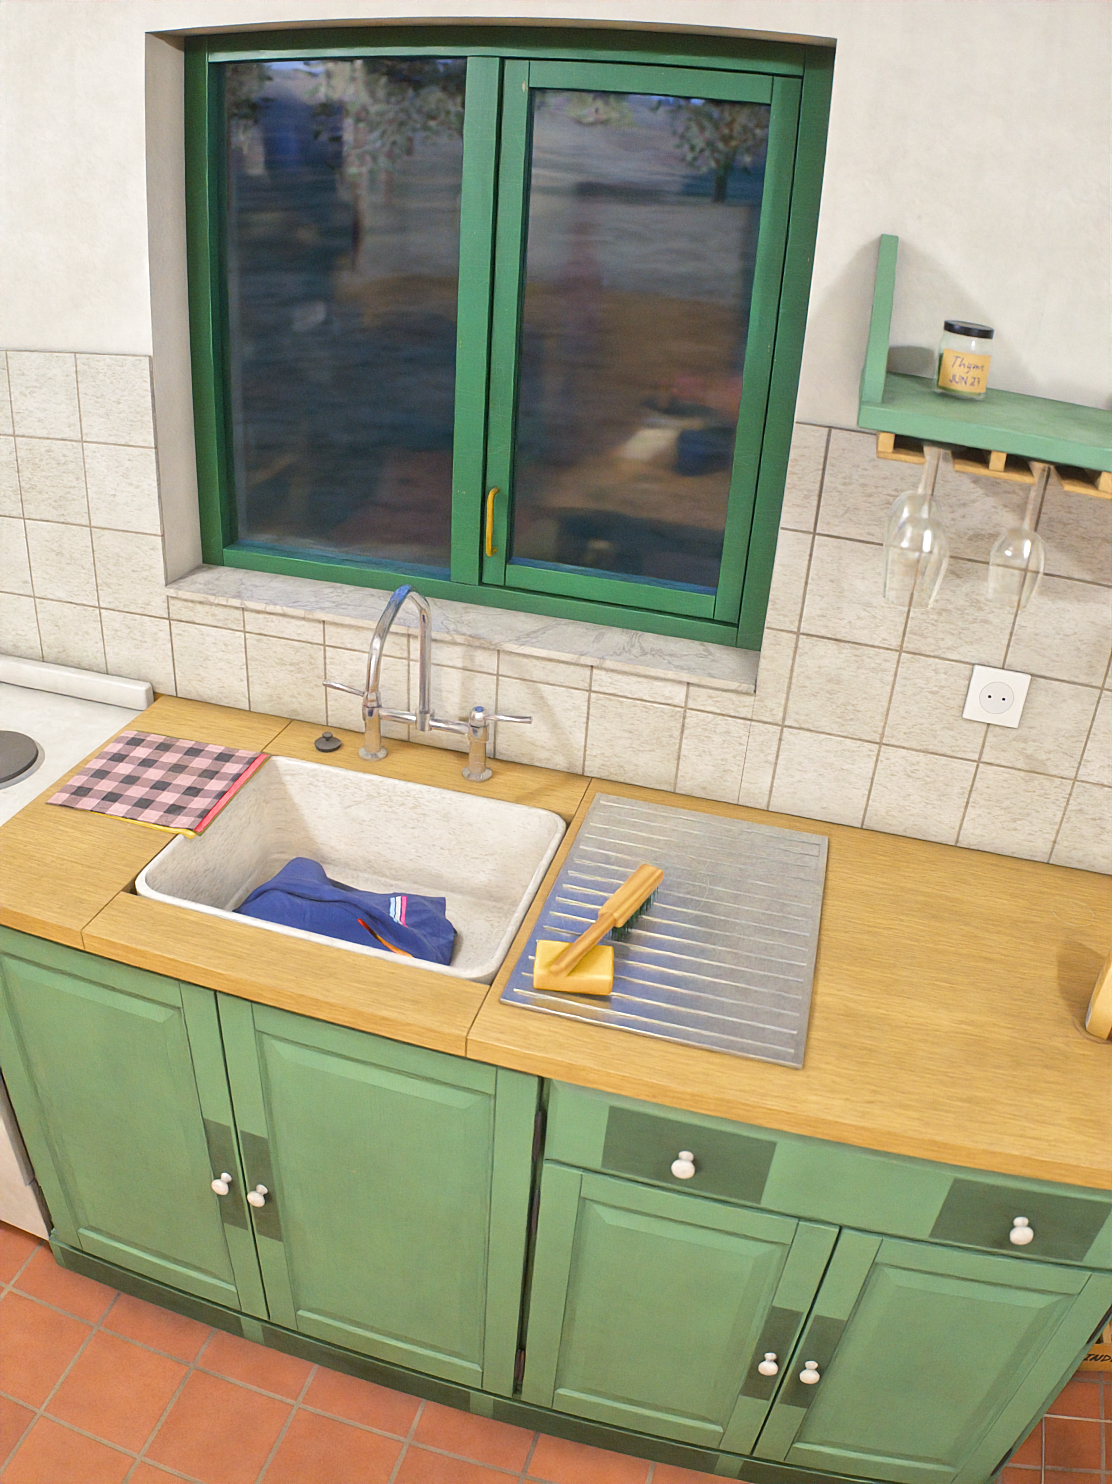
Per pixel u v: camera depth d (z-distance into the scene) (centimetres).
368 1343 169.0
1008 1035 131.3
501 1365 161.4
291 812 184.5
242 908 167.1
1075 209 124.5
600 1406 160.1
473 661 177.3
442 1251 151.0
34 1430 159.9
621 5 128.3
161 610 189.7
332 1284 163.3
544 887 154.4
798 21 123.6
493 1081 131.7
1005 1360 132.3
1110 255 125.7
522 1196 140.3
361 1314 165.3
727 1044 127.8
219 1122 151.3
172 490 183.0
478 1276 152.5
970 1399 137.9
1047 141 121.7
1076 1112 119.7
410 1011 131.1
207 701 195.8
